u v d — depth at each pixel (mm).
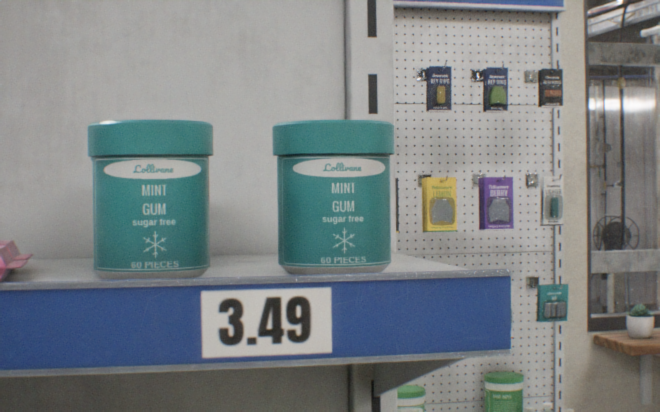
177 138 478
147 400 653
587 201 3256
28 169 636
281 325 453
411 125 3001
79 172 643
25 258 516
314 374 675
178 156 481
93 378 645
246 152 665
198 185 491
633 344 2967
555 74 2925
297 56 672
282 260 511
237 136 664
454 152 3029
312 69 674
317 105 675
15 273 525
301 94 672
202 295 445
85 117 644
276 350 452
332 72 677
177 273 482
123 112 649
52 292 433
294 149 499
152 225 476
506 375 2975
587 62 3253
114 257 479
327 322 457
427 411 3017
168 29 654
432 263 570
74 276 506
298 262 501
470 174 3040
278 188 518
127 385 650
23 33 635
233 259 618
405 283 466
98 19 645
